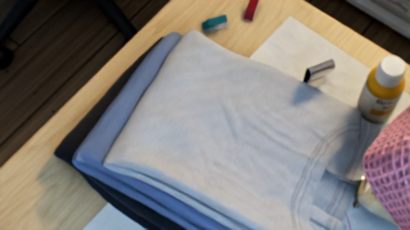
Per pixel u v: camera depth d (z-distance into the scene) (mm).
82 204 689
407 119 598
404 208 576
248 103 706
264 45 775
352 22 1696
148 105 691
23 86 1606
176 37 744
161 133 680
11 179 700
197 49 726
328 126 703
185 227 656
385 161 580
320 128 701
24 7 1592
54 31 1676
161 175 650
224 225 649
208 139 685
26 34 1672
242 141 690
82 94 746
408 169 561
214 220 652
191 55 722
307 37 781
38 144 718
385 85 677
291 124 700
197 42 729
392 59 671
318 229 671
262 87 716
